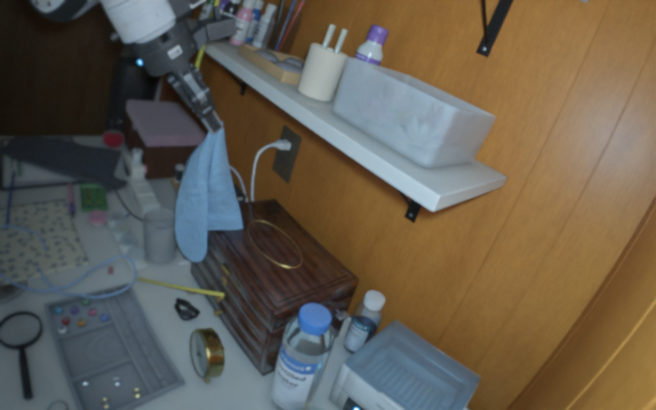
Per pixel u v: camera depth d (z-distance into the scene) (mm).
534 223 501
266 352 409
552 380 369
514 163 512
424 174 358
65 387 231
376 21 614
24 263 310
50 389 215
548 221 492
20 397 182
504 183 519
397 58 595
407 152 408
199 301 491
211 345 366
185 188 448
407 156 392
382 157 351
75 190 508
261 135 776
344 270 544
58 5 213
